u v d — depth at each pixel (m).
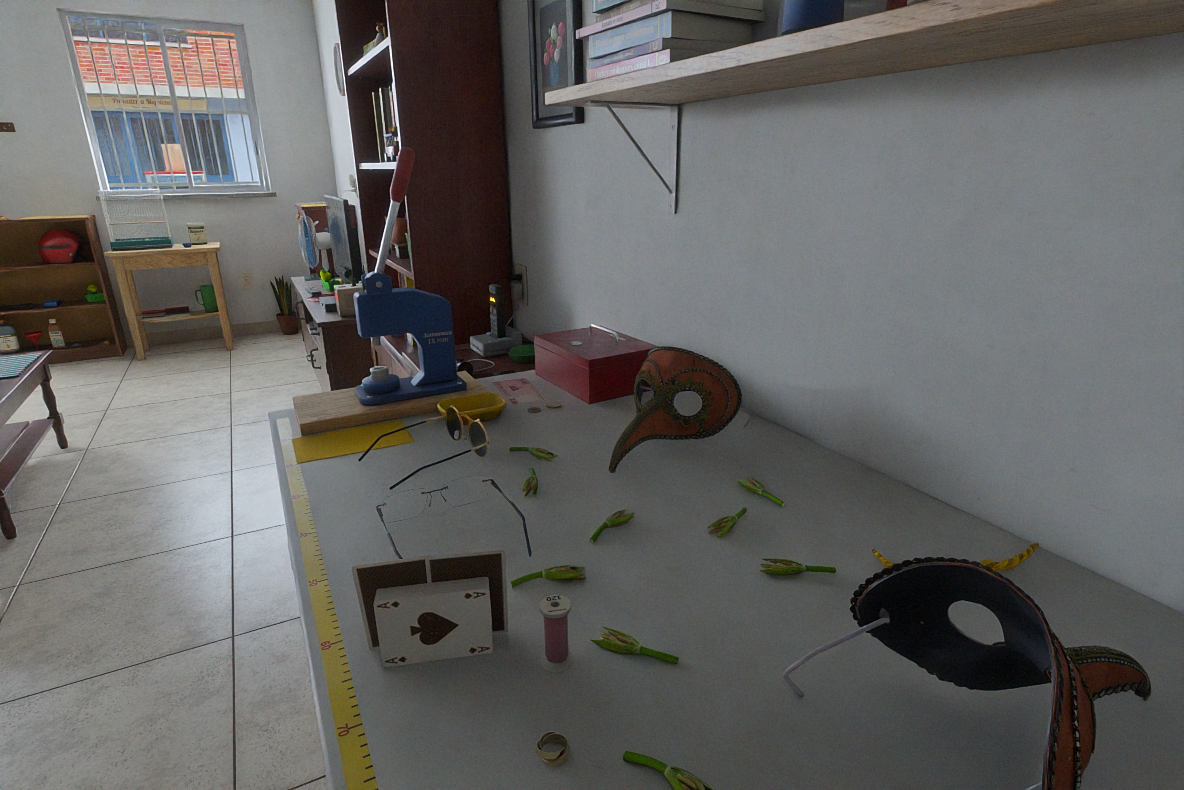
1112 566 0.632
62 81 4.010
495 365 1.603
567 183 1.525
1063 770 0.351
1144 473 0.596
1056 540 0.675
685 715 0.479
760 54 0.657
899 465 0.832
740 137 0.990
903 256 0.778
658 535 0.712
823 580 0.633
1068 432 0.648
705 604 0.600
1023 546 0.687
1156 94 0.544
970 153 0.688
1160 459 0.584
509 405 1.103
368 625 0.534
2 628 1.778
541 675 0.517
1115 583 0.625
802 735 0.461
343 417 1.005
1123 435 0.606
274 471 2.688
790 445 0.938
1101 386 0.616
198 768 1.359
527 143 1.689
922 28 0.505
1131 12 0.451
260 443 2.962
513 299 1.965
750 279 1.022
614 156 1.321
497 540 0.705
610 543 0.698
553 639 0.514
